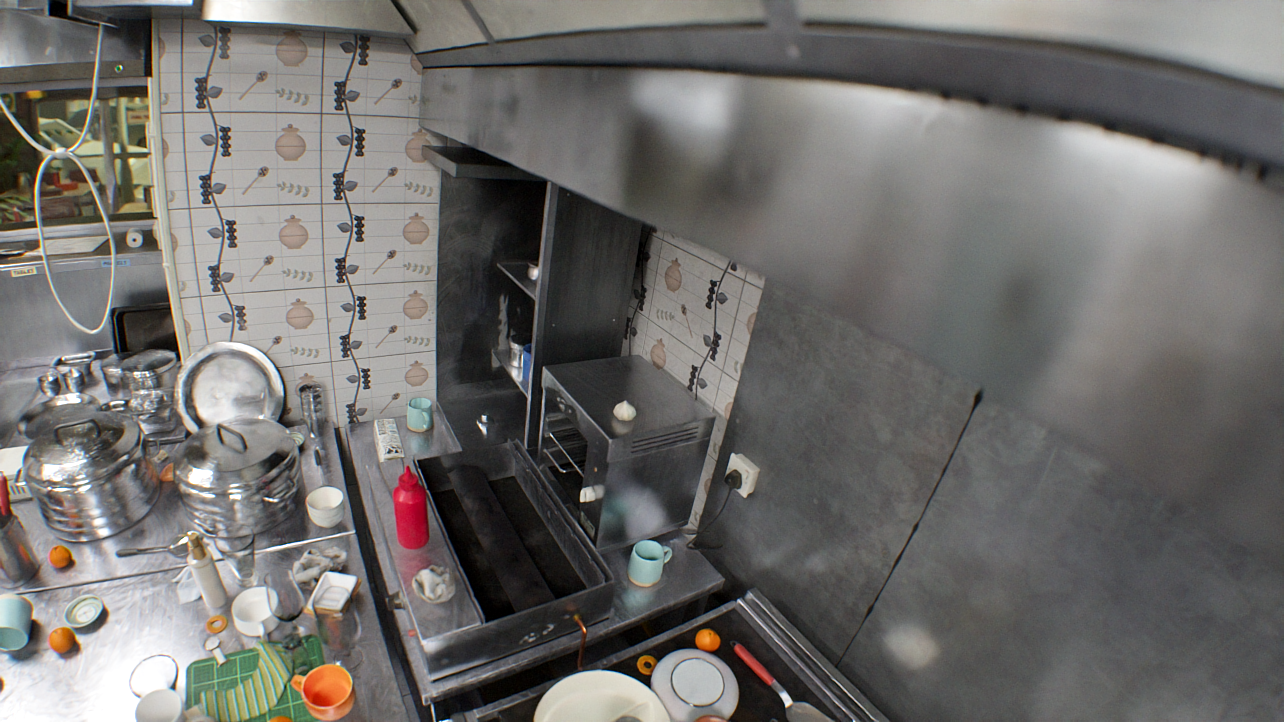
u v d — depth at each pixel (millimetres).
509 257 1894
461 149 1581
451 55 1164
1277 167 179
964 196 320
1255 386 197
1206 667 608
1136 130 234
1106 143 245
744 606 1372
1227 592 592
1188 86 194
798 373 1307
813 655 1210
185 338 1415
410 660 1094
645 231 1774
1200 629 622
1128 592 724
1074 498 802
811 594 1334
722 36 457
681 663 1145
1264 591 546
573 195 1505
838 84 385
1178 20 179
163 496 1277
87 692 754
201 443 1240
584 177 720
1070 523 809
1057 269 279
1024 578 880
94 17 814
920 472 1057
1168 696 654
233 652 955
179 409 1429
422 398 1903
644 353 1857
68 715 697
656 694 1082
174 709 753
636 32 554
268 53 1237
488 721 1027
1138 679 699
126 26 1042
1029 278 293
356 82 1405
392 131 1527
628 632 2197
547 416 1652
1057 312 282
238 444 1273
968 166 315
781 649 1269
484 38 924
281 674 938
